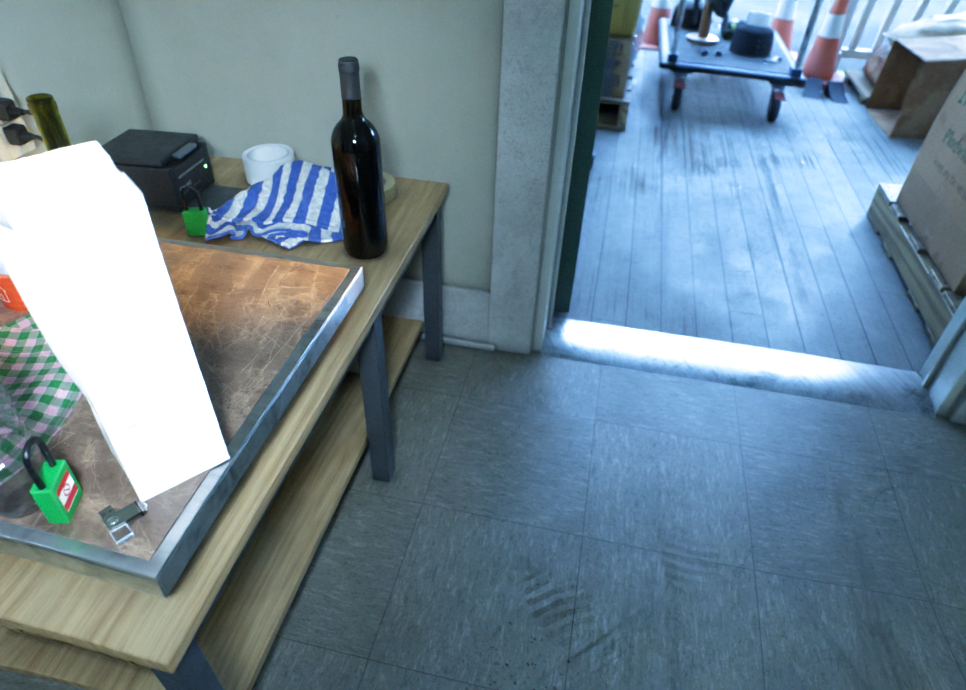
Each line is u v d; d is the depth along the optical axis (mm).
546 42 1117
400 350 1384
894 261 1909
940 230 1703
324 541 1158
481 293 1485
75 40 1169
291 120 1339
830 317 1710
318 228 1115
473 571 1117
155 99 1376
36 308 463
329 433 1196
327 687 963
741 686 971
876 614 1061
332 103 1296
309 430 790
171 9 1241
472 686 970
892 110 3033
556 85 1160
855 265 1918
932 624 1049
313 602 1068
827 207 2207
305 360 765
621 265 1887
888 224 1984
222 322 798
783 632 1038
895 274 1887
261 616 922
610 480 1276
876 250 1992
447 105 1247
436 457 1312
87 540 556
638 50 3659
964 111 1700
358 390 1286
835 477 1290
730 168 2428
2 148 1019
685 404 1445
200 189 1226
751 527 1197
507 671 988
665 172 2385
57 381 699
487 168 1309
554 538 1171
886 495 1255
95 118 1248
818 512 1223
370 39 1199
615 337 1608
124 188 503
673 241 1998
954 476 1294
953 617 1060
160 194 1157
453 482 1264
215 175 1300
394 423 1383
